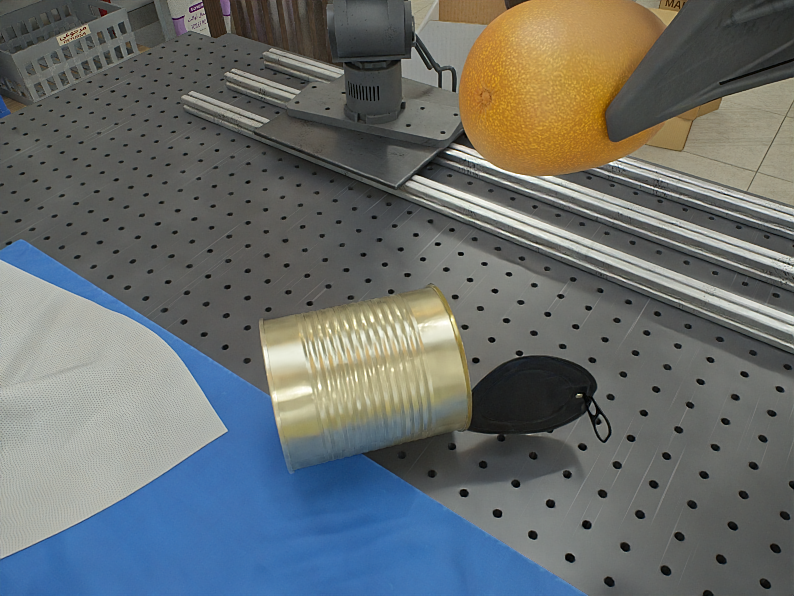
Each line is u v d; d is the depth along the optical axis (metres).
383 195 0.651
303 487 0.421
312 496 0.416
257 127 0.717
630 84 0.153
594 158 0.178
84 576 0.384
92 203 0.656
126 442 0.448
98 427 0.458
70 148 0.734
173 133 0.751
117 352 0.507
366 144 0.672
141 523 0.406
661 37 0.146
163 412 0.465
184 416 0.462
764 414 0.451
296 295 0.551
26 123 0.778
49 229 0.627
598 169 0.658
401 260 0.579
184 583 0.379
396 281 0.560
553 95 0.158
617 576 0.375
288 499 0.415
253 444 0.445
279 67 0.850
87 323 0.531
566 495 0.412
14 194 0.672
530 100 0.160
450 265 0.572
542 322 0.520
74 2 2.120
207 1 1.237
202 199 0.655
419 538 0.394
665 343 0.500
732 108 2.207
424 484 0.421
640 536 0.391
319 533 0.398
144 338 0.518
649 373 0.480
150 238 0.612
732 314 0.498
